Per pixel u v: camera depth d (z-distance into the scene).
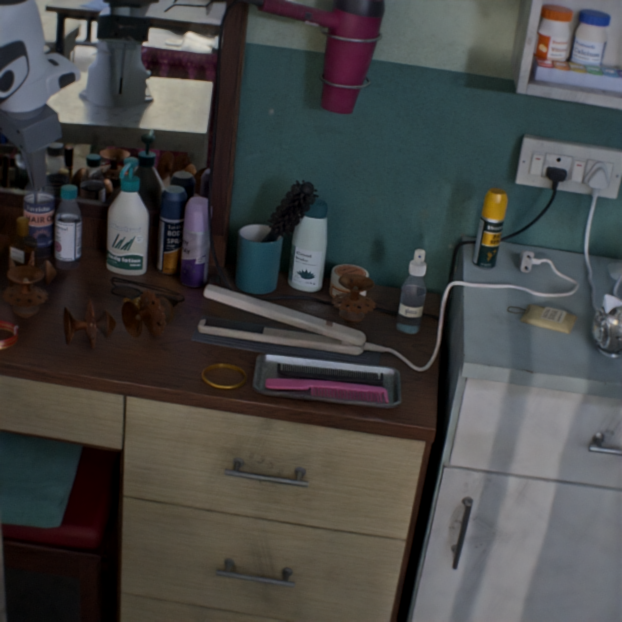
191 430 1.804
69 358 1.802
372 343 1.940
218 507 1.866
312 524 1.861
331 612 1.942
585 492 1.778
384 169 2.052
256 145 2.058
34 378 1.776
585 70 1.780
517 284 1.925
